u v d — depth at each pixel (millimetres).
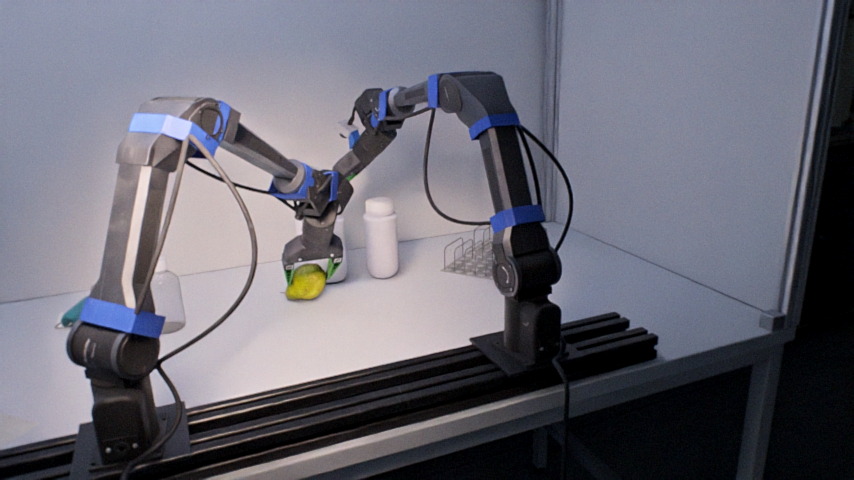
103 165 1316
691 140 1270
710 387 2438
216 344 1106
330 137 1486
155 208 736
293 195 1007
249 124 1407
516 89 1641
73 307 1206
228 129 811
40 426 879
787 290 1082
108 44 1260
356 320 1183
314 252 1152
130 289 711
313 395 865
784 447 2074
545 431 1949
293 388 880
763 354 1109
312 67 1427
